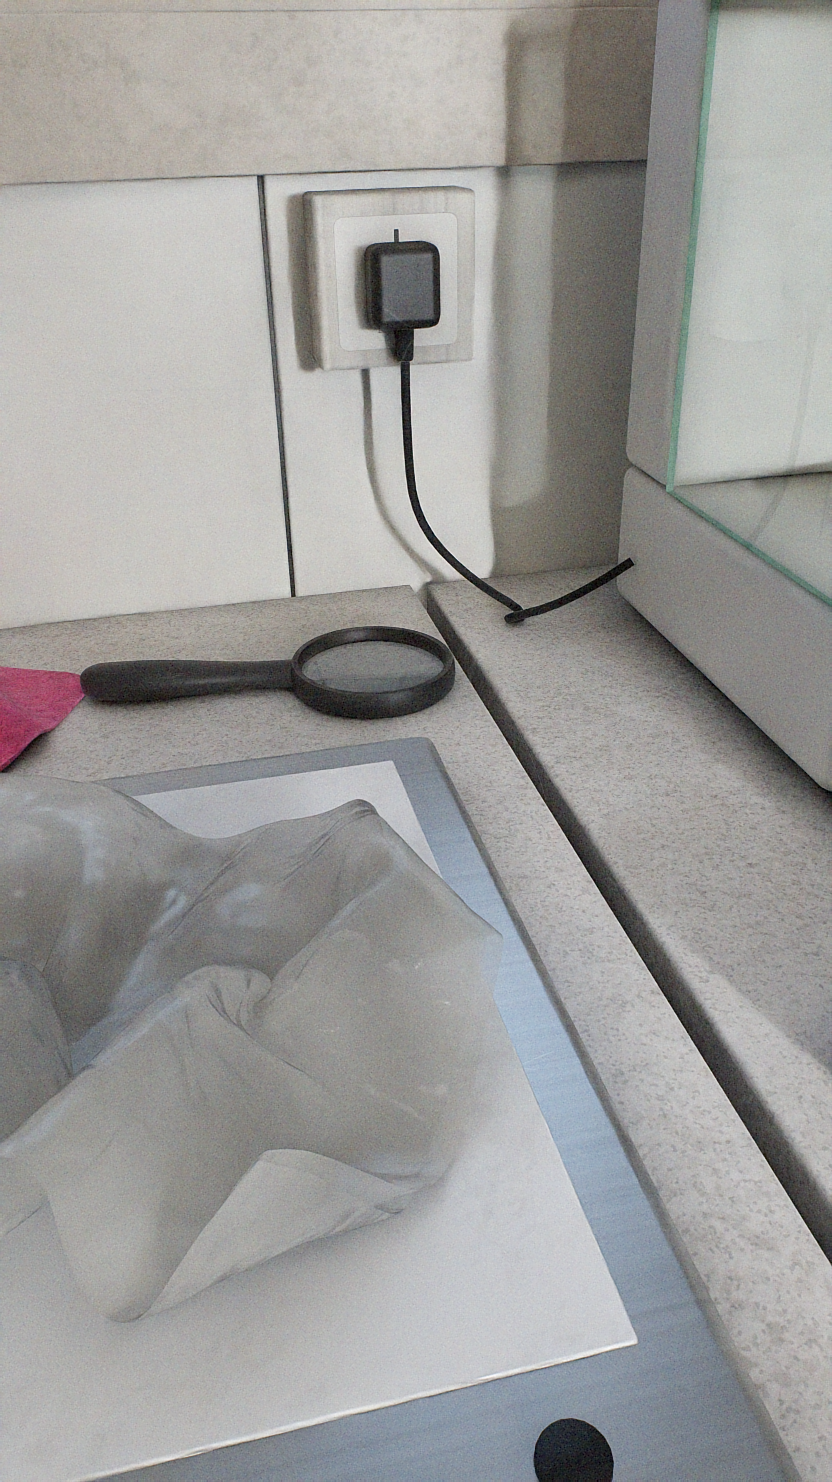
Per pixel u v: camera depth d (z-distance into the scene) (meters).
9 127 0.526
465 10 0.546
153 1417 0.233
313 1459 0.226
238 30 0.528
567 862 0.435
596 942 0.394
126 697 0.553
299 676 0.551
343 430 0.639
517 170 0.593
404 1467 0.224
